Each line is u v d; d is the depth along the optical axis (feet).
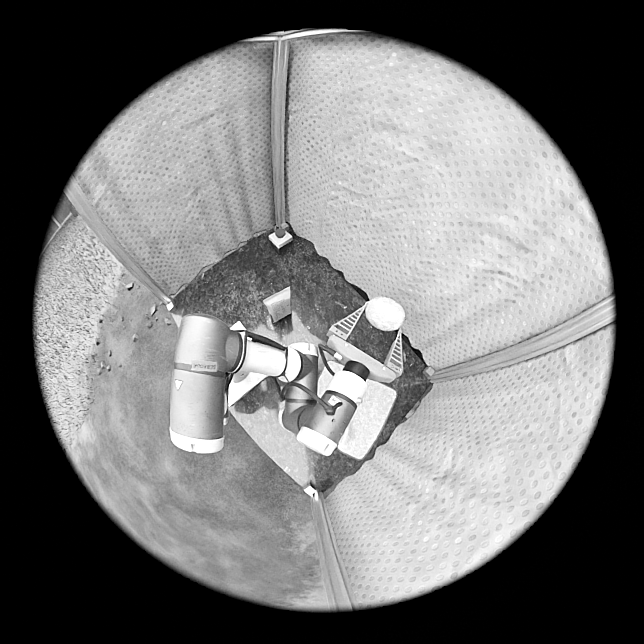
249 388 1.900
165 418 3.882
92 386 3.367
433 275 1.475
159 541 1.726
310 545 3.026
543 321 0.748
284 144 1.561
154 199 1.110
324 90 0.789
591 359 0.298
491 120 0.336
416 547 0.439
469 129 0.487
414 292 1.781
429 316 1.795
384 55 0.320
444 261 1.295
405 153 0.895
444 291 1.451
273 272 2.443
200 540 2.405
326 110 0.972
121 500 2.012
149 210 1.139
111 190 0.655
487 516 0.327
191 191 1.360
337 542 0.806
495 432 0.776
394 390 2.097
